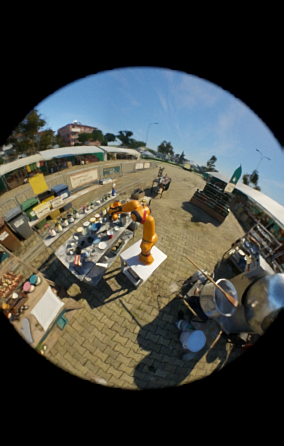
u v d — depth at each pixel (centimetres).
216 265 205.9
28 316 34.7
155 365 55.2
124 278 163.2
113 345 75.5
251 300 51.4
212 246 257.7
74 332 74.8
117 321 105.7
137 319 112.7
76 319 91.4
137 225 246.8
